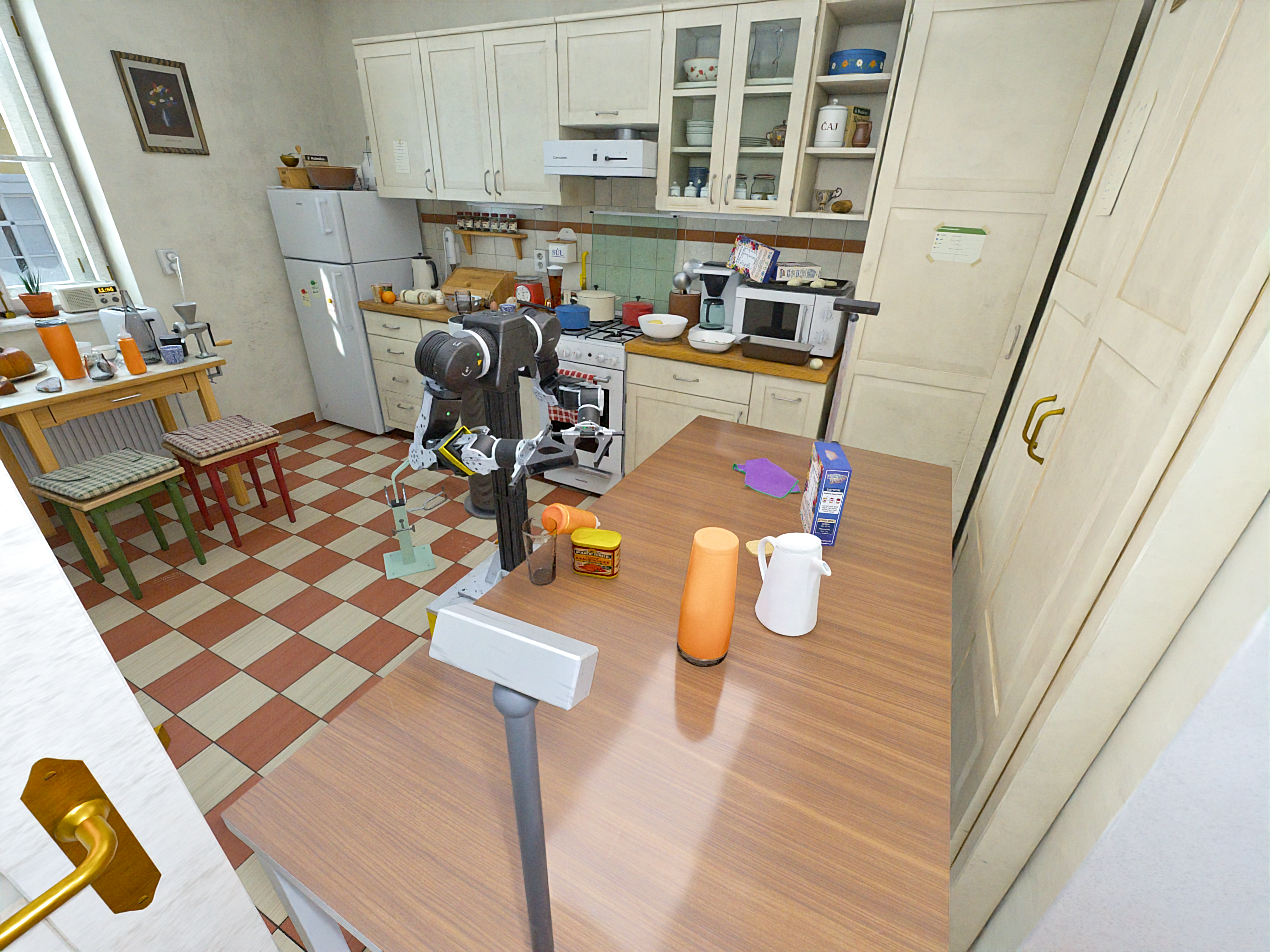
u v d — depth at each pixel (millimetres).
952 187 1747
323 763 751
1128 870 765
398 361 3226
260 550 2458
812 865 655
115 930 459
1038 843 930
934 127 1703
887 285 1937
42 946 414
